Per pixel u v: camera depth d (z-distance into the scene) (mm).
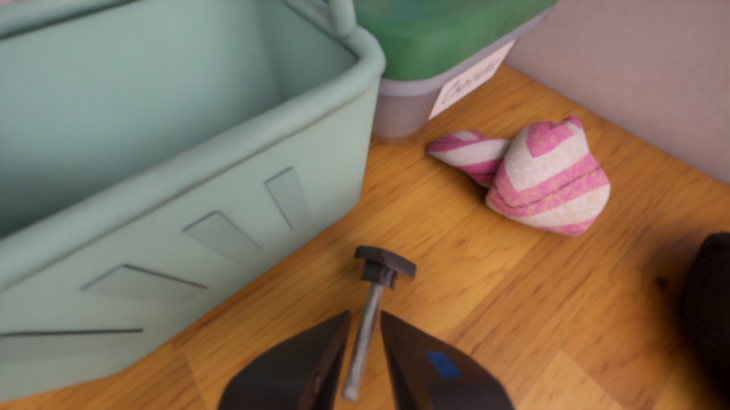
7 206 145
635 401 123
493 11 124
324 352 80
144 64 148
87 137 153
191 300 120
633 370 129
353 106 92
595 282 151
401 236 165
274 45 166
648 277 152
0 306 60
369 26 115
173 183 65
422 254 159
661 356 132
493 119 219
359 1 127
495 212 174
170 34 146
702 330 123
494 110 224
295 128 78
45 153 146
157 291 95
